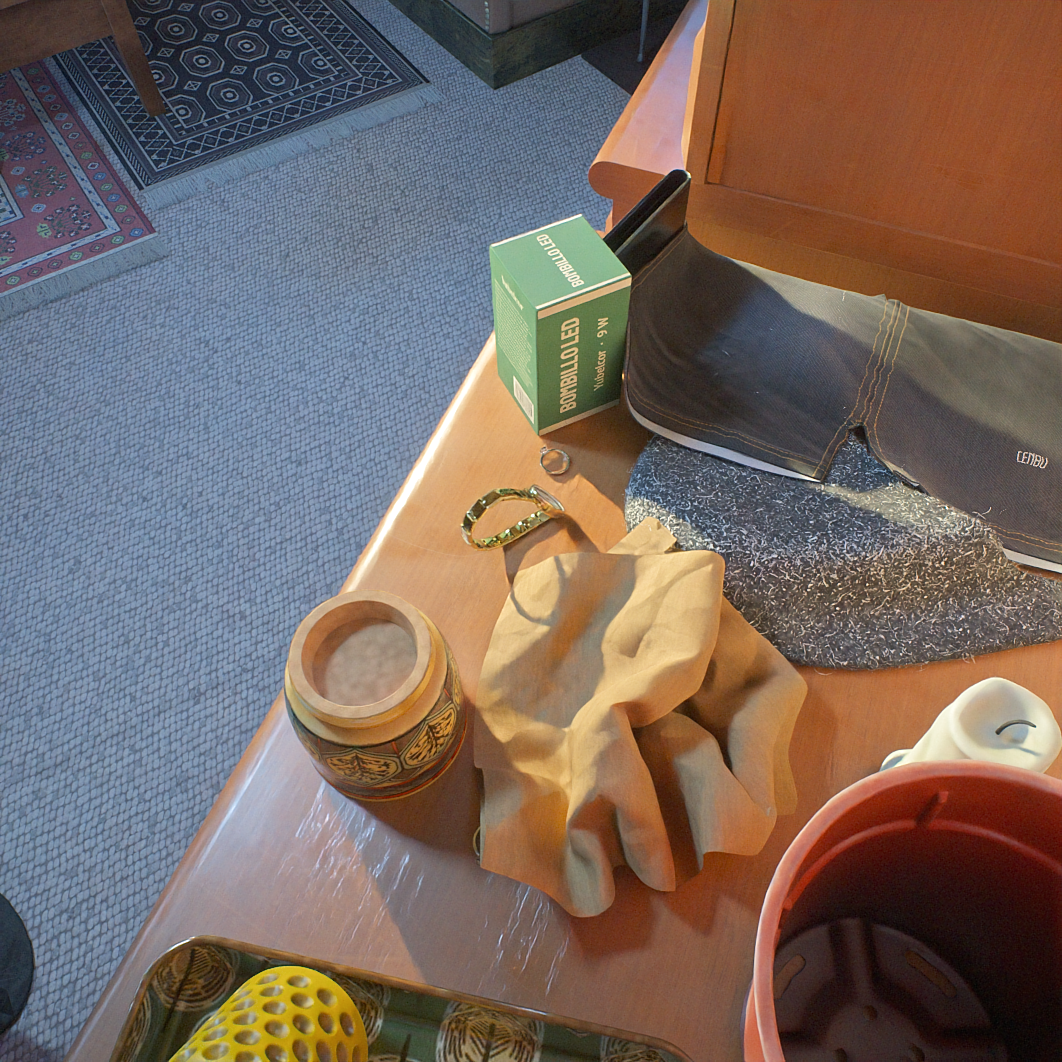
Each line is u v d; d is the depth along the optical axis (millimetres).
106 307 1799
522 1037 427
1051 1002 388
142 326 1770
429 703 446
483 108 2128
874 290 783
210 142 2067
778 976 445
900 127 671
